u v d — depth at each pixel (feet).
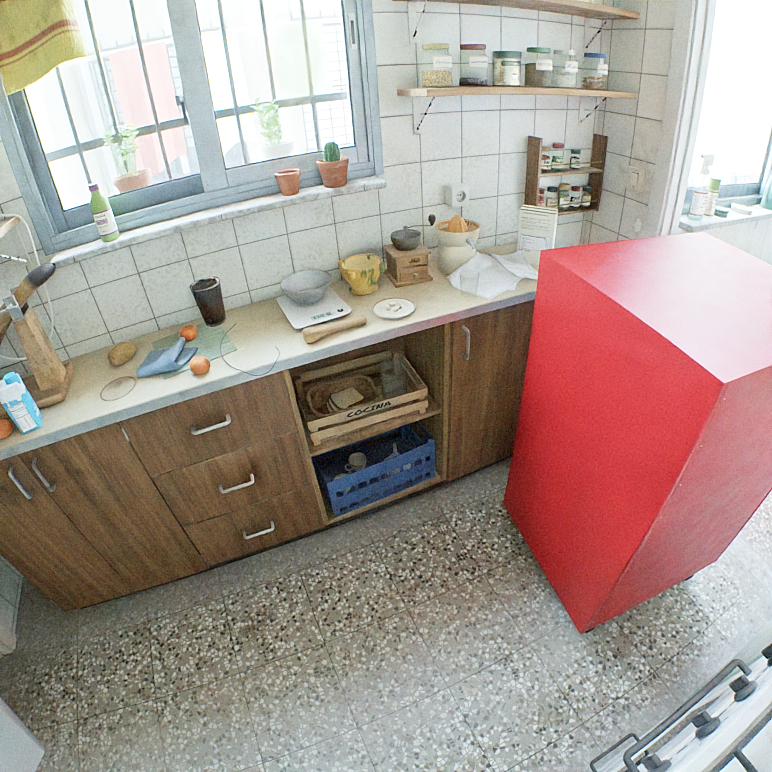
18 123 2.710
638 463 2.726
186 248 3.868
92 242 3.385
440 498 5.905
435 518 5.655
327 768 3.380
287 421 4.101
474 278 4.532
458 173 4.551
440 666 4.143
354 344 3.782
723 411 2.118
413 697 3.904
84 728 3.519
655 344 2.371
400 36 3.506
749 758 1.232
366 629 4.522
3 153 2.723
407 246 4.312
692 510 2.853
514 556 5.114
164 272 3.897
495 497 5.846
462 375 4.705
